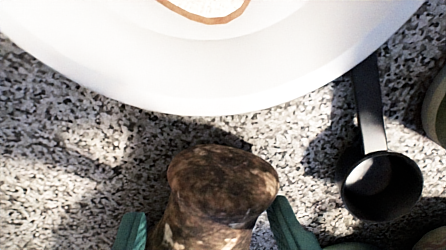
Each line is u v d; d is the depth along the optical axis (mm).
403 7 135
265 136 186
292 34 149
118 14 145
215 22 135
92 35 143
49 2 135
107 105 171
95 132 179
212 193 135
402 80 171
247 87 153
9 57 156
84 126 177
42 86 164
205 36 152
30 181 195
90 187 199
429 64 167
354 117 182
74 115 173
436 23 156
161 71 151
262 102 155
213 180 139
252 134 184
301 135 186
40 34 135
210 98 153
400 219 227
